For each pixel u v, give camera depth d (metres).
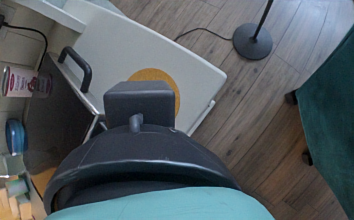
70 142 0.196
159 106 0.061
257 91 0.848
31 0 0.137
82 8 0.255
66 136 0.199
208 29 0.934
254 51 0.829
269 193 0.806
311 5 0.681
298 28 0.740
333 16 0.617
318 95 0.417
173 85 0.184
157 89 0.061
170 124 0.065
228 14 0.890
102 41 0.229
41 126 0.230
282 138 0.796
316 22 0.684
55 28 0.289
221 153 0.913
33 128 0.245
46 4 0.162
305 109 0.573
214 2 0.916
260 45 0.814
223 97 0.912
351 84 0.206
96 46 0.233
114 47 0.220
